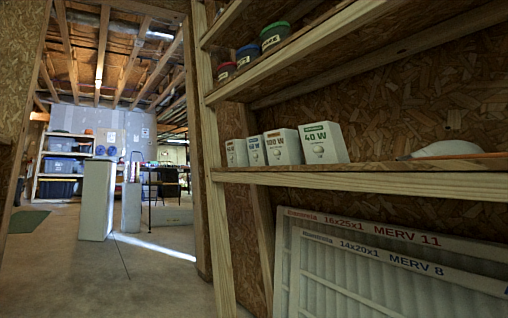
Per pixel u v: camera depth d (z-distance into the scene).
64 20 2.099
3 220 0.939
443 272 0.365
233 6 0.716
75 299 0.911
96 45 3.018
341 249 0.516
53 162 3.871
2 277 1.080
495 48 0.372
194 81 1.442
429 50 0.446
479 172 0.237
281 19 0.779
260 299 0.803
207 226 1.161
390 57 0.479
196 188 1.265
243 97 0.834
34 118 5.384
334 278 0.509
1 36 1.166
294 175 0.450
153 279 1.103
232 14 0.731
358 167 0.341
